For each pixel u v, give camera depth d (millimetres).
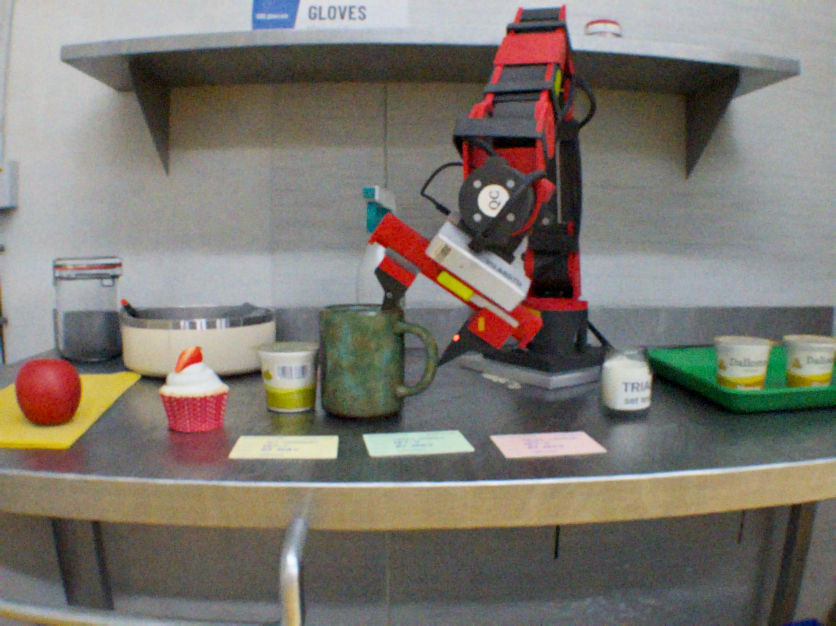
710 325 1168
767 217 1227
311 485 505
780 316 1173
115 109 1151
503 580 1285
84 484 497
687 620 1319
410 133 1182
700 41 1183
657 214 1217
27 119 1144
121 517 501
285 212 1188
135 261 1185
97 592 1130
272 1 969
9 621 947
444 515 511
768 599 1325
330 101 1169
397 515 510
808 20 1185
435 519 511
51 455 539
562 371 865
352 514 508
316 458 564
